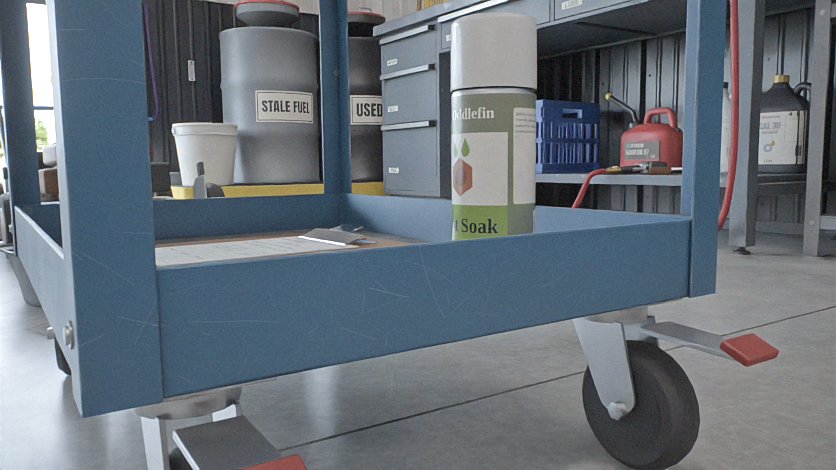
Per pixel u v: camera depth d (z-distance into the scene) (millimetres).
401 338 358
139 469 523
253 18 3167
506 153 479
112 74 267
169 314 290
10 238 1613
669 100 2472
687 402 471
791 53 2094
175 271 289
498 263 391
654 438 483
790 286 1245
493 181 481
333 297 333
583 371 757
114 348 276
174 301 290
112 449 560
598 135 2764
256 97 3079
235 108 3121
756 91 1623
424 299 364
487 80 474
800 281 1294
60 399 683
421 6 3771
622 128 2660
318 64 3428
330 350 335
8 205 1620
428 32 2726
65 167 261
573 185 2901
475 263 382
